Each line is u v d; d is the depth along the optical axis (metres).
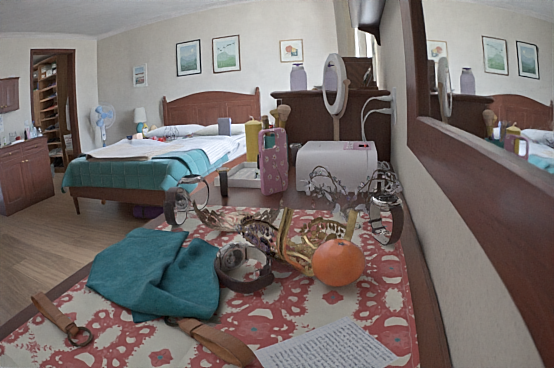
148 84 4.452
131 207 3.034
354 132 1.086
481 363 0.166
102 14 3.367
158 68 4.346
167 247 0.476
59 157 5.165
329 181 0.743
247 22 3.864
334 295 0.359
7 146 2.679
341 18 1.608
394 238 0.451
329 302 0.346
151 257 0.453
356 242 0.491
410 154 0.644
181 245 0.507
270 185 0.750
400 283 0.366
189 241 0.522
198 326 0.293
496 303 0.170
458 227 0.292
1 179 2.613
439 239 0.369
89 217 2.756
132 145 3.250
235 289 0.370
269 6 3.737
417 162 0.559
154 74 4.386
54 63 4.460
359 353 0.258
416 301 0.326
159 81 4.393
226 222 0.601
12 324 0.252
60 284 0.365
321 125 1.109
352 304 0.338
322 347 0.273
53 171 4.694
